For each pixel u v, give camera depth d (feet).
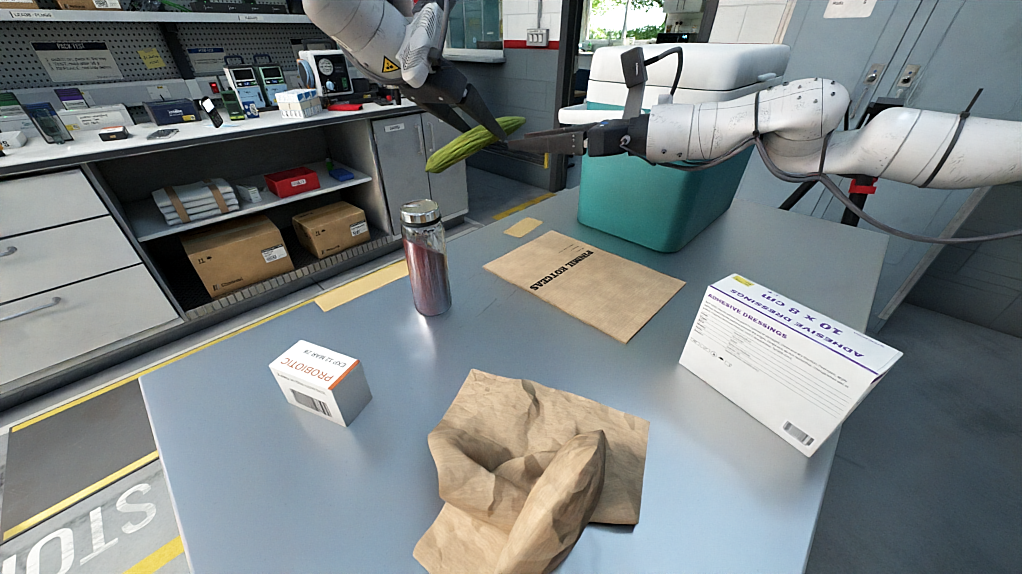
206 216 5.721
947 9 4.246
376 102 6.928
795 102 1.336
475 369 1.572
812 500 1.138
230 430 1.349
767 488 1.169
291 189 6.452
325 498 1.151
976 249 5.818
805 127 1.337
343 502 1.141
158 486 4.035
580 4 8.838
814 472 1.210
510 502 0.968
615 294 2.003
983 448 4.350
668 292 2.016
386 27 1.336
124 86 5.741
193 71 6.335
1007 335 5.943
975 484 4.008
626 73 1.556
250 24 6.615
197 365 1.613
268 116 6.001
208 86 6.426
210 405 1.439
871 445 4.389
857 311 1.897
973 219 5.711
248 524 1.091
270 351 1.681
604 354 1.655
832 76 5.111
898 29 4.548
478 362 1.619
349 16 1.247
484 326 1.815
